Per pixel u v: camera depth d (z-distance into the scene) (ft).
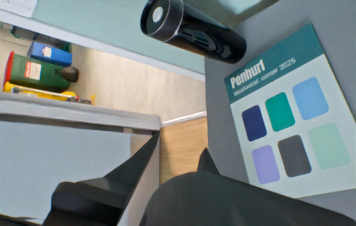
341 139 1.177
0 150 4.324
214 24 1.478
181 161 5.796
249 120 1.594
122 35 2.124
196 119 5.607
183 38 1.390
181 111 6.060
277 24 1.556
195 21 1.372
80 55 13.404
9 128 4.464
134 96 8.007
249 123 1.591
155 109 6.954
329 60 1.288
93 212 0.343
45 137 4.812
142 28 1.425
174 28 1.320
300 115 1.345
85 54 12.731
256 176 1.497
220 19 1.926
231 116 1.737
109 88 9.673
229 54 1.635
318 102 1.282
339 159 1.172
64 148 4.999
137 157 0.476
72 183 0.330
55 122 5.418
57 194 0.324
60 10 1.780
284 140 1.394
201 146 5.364
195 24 1.375
